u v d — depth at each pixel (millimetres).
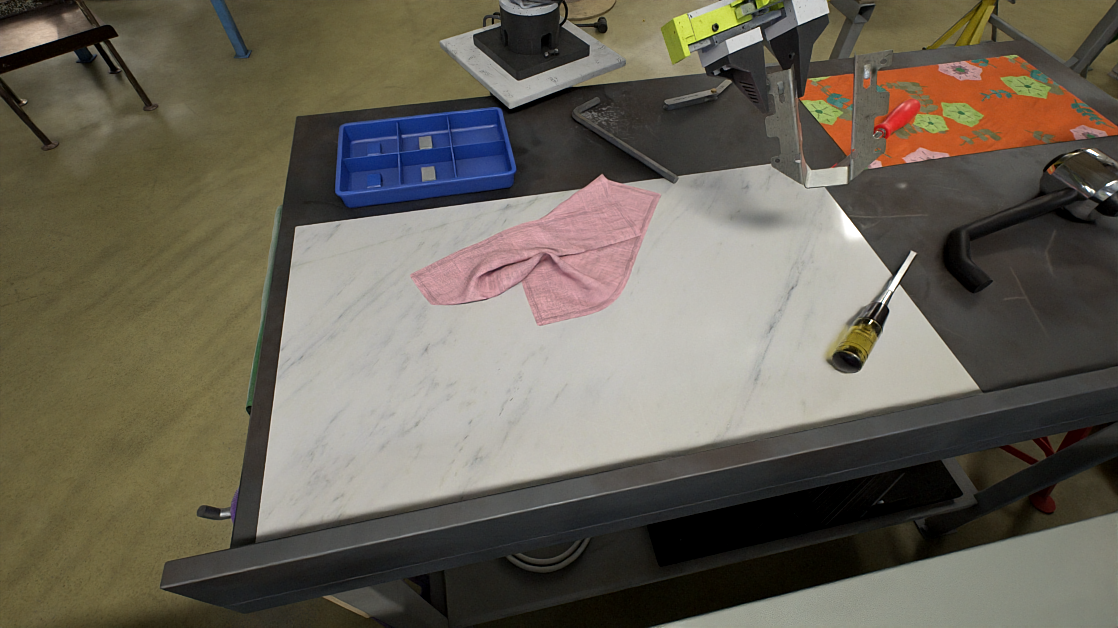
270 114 2360
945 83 882
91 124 2302
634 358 553
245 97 2439
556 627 1185
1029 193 718
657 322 581
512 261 604
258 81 2522
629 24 2903
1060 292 614
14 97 2358
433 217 677
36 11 2271
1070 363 556
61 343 1624
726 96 854
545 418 511
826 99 850
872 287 614
